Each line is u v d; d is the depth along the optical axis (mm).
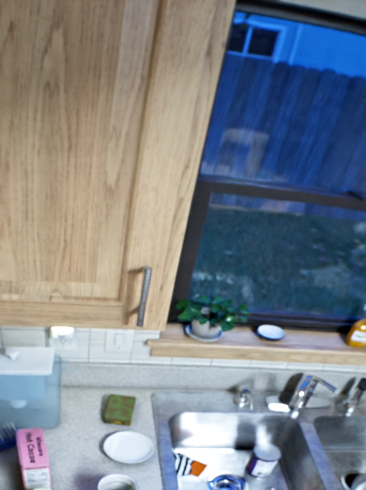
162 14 512
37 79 566
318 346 1461
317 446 1427
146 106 615
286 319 1467
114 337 1355
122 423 1379
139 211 751
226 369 1483
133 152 676
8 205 717
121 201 740
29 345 1353
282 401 1534
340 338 1512
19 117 607
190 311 1334
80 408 1415
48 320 913
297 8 780
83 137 643
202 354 1432
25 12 492
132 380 1481
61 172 684
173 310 1414
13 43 523
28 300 871
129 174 705
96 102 603
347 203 1173
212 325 1347
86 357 1413
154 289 881
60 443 1310
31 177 684
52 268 823
